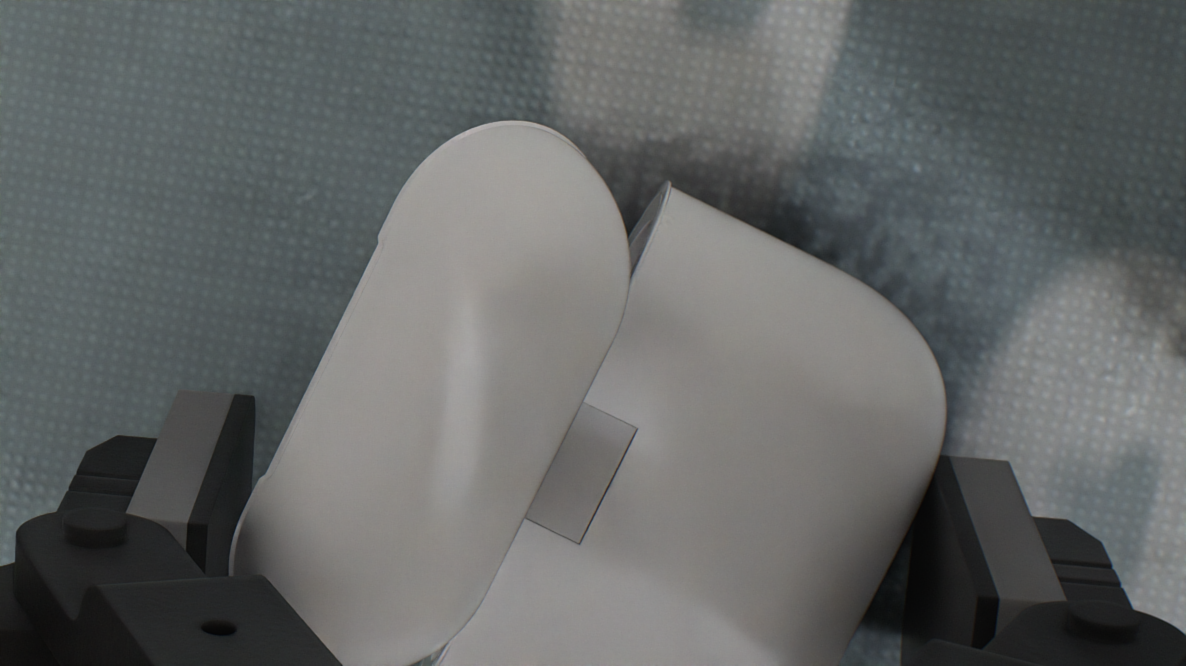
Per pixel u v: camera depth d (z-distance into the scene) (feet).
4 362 0.916
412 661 0.808
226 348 0.906
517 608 0.831
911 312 0.876
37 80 0.910
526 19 0.887
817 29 0.875
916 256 0.875
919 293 0.875
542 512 0.828
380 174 0.896
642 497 0.825
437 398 0.780
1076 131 0.866
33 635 0.732
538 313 0.782
